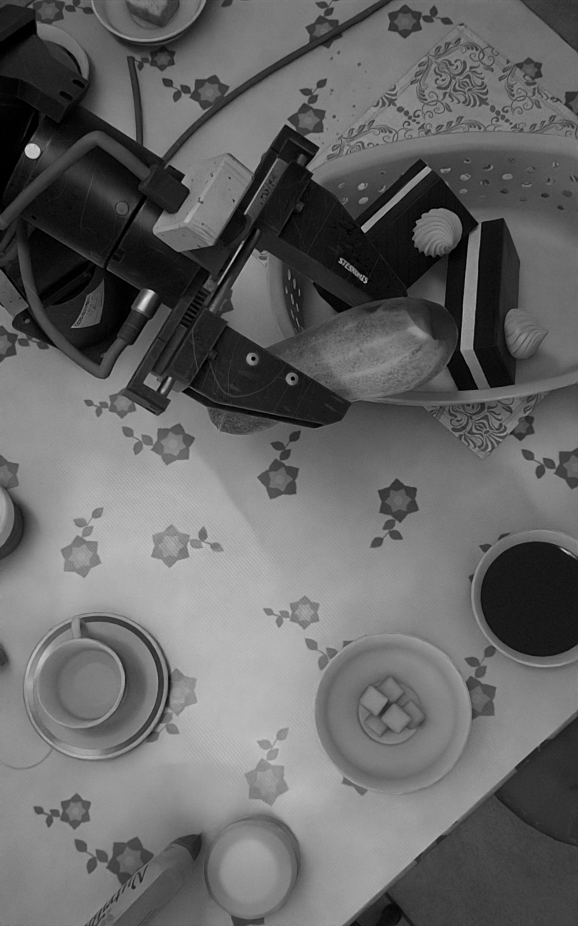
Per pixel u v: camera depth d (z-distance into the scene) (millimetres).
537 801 1018
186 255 471
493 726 762
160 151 884
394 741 757
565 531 792
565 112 871
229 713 774
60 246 713
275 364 496
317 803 756
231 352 491
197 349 480
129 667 782
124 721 769
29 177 460
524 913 1427
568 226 830
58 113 453
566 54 884
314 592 791
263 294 849
